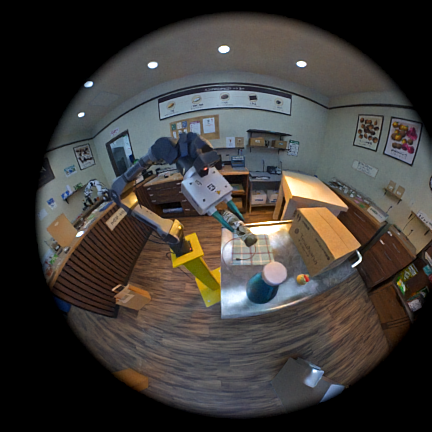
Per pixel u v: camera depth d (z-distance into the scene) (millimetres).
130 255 952
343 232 334
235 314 269
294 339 481
